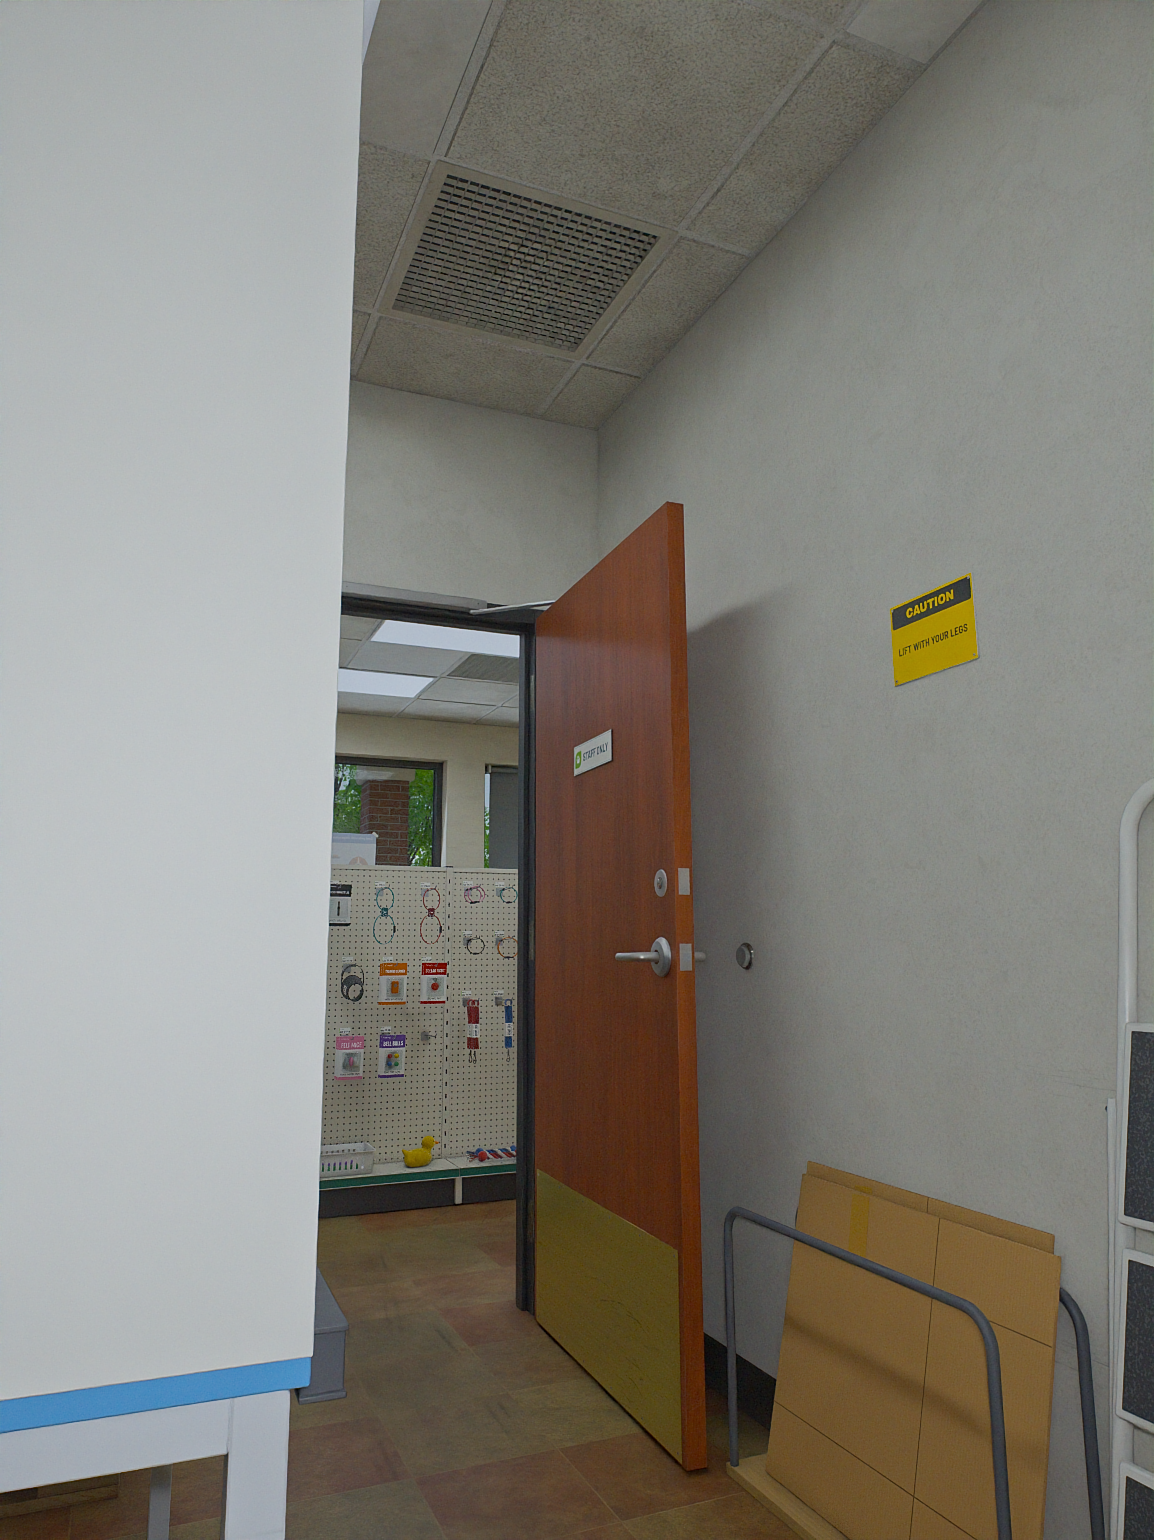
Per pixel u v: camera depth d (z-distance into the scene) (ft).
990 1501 5.038
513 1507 6.260
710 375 9.189
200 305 2.246
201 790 2.079
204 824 2.071
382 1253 11.555
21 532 2.033
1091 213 5.466
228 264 2.286
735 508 8.640
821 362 7.642
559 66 6.715
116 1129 1.922
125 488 2.122
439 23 6.399
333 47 2.476
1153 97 5.159
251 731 2.136
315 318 2.342
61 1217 1.865
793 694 7.691
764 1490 6.317
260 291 2.303
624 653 8.365
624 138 7.319
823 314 7.659
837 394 7.434
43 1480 1.832
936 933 6.169
